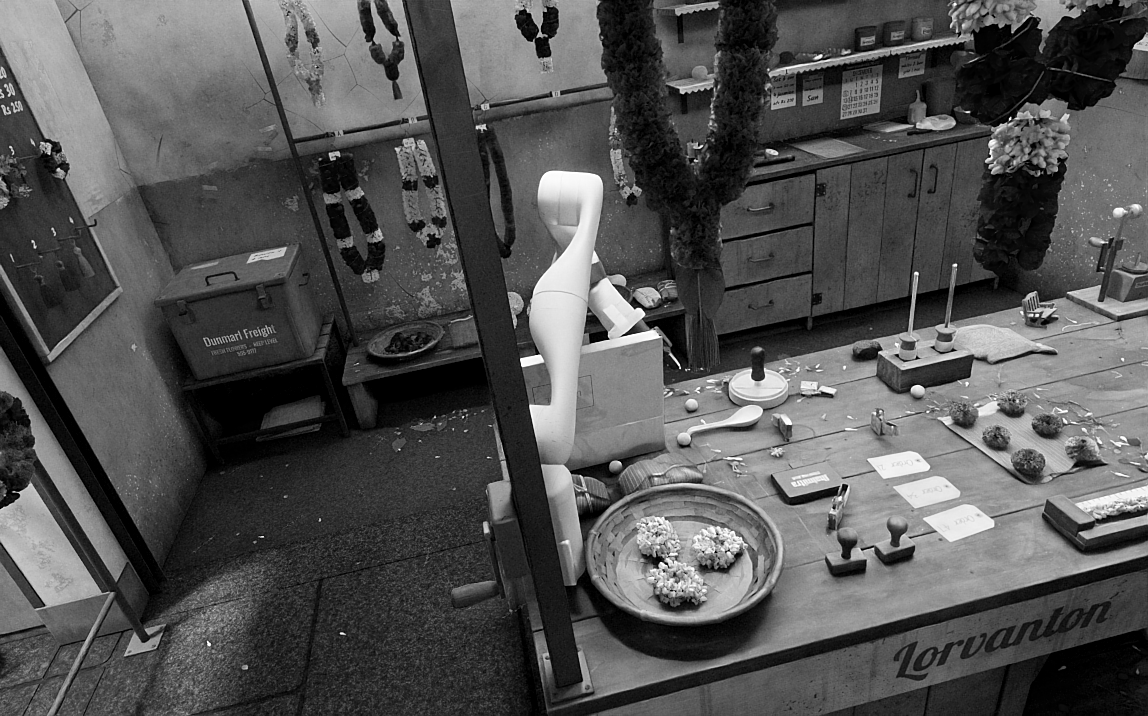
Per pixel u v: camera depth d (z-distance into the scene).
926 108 3.267
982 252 0.765
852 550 1.140
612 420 1.421
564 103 3.094
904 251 3.194
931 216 3.135
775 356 3.154
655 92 0.601
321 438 3.108
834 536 1.202
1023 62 0.634
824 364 1.687
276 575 2.373
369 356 3.144
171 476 2.705
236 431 3.274
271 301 2.769
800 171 2.915
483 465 2.754
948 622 1.067
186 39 2.733
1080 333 1.644
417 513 2.551
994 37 0.640
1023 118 0.722
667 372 3.169
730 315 3.186
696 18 3.028
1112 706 1.466
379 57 2.666
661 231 3.452
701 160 0.656
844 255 3.148
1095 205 2.839
